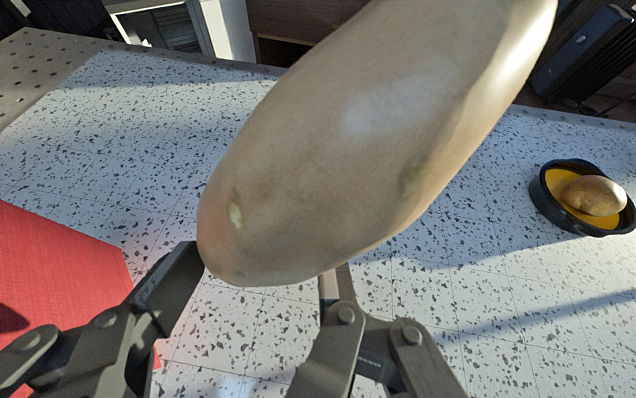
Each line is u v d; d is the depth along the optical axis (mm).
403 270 361
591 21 1535
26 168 412
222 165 61
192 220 382
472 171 474
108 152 441
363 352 65
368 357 65
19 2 921
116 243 355
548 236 408
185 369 282
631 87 1953
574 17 1658
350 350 60
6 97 502
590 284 368
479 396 287
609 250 401
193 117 503
